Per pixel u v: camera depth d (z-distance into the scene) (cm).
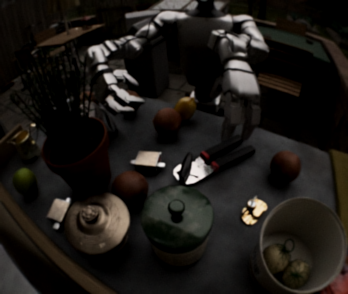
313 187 43.5
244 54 40.1
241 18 60.2
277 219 33.2
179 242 25.5
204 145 55.9
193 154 53.9
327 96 179.4
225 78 40.1
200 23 63.7
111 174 50.6
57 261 24.8
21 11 296.2
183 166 47.0
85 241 31.2
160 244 25.6
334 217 27.2
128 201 39.5
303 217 32.6
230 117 39.8
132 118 66.1
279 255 28.6
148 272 33.8
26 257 48.6
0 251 24.3
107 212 34.7
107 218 33.8
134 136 60.0
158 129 55.5
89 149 41.6
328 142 149.0
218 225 39.9
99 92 50.6
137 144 57.6
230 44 40.1
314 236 31.7
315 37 217.0
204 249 33.2
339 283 24.2
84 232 32.0
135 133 60.9
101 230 32.3
